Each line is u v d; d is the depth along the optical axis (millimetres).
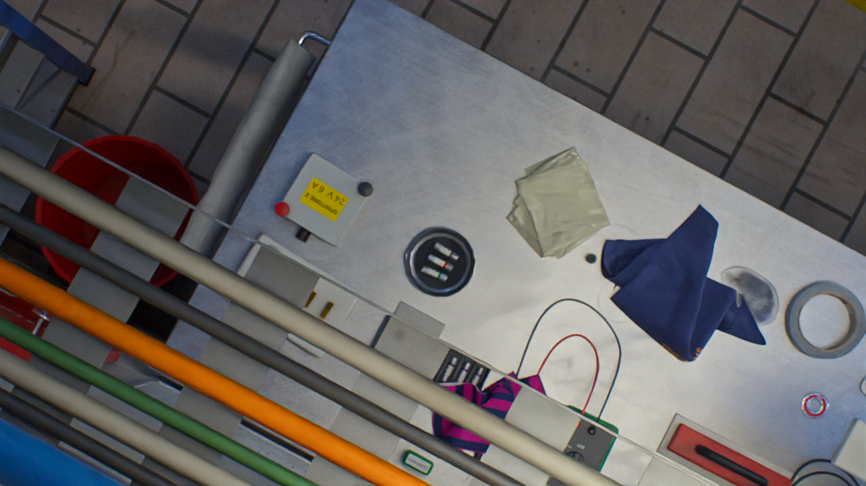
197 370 1557
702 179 3407
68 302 1558
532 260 3402
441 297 3377
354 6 3415
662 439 3386
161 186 4302
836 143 4312
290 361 1562
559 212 3386
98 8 4318
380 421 1558
